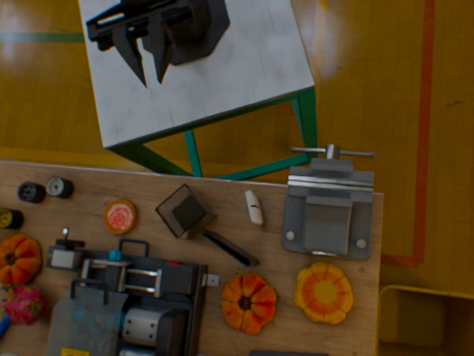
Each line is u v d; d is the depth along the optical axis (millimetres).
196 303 781
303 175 712
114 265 781
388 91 1704
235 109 866
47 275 900
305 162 1511
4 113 2032
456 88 1656
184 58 894
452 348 1403
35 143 1968
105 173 920
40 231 922
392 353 1374
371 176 690
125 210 879
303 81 844
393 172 1641
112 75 930
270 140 1758
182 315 746
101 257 827
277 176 1723
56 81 2011
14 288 847
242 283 790
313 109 978
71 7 2075
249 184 855
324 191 700
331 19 1809
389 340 1526
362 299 774
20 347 881
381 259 1588
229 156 1779
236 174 1542
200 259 844
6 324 883
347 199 690
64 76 2008
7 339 889
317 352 771
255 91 860
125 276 798
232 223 846
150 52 913
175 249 858
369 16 1779
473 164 1592
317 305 749
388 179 1639
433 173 1613
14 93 2043
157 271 801
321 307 748
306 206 726
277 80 855
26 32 2098
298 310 791
